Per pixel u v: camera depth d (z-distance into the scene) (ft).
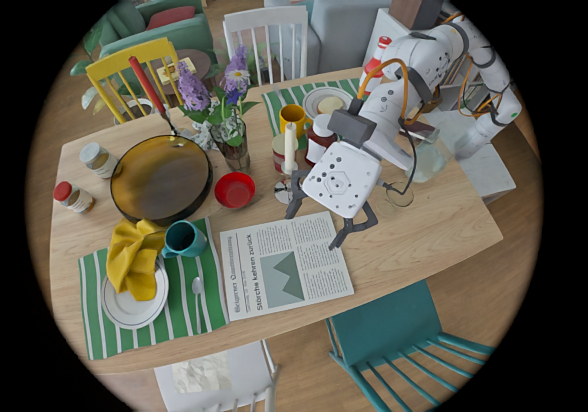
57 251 1.986
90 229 2.089
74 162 2.433
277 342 3.788
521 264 4.211
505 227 4.586
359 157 1.125
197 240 1.759
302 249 1.995
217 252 2.005
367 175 1.110
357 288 1.873
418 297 2.704
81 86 6.746
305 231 2.062
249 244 2.015
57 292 1.816
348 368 2.383
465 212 2.144
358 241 2.039
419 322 2.581
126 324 1.681
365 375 3.538
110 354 1.621
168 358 1.645
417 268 1.931
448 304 3.977
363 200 1.123
